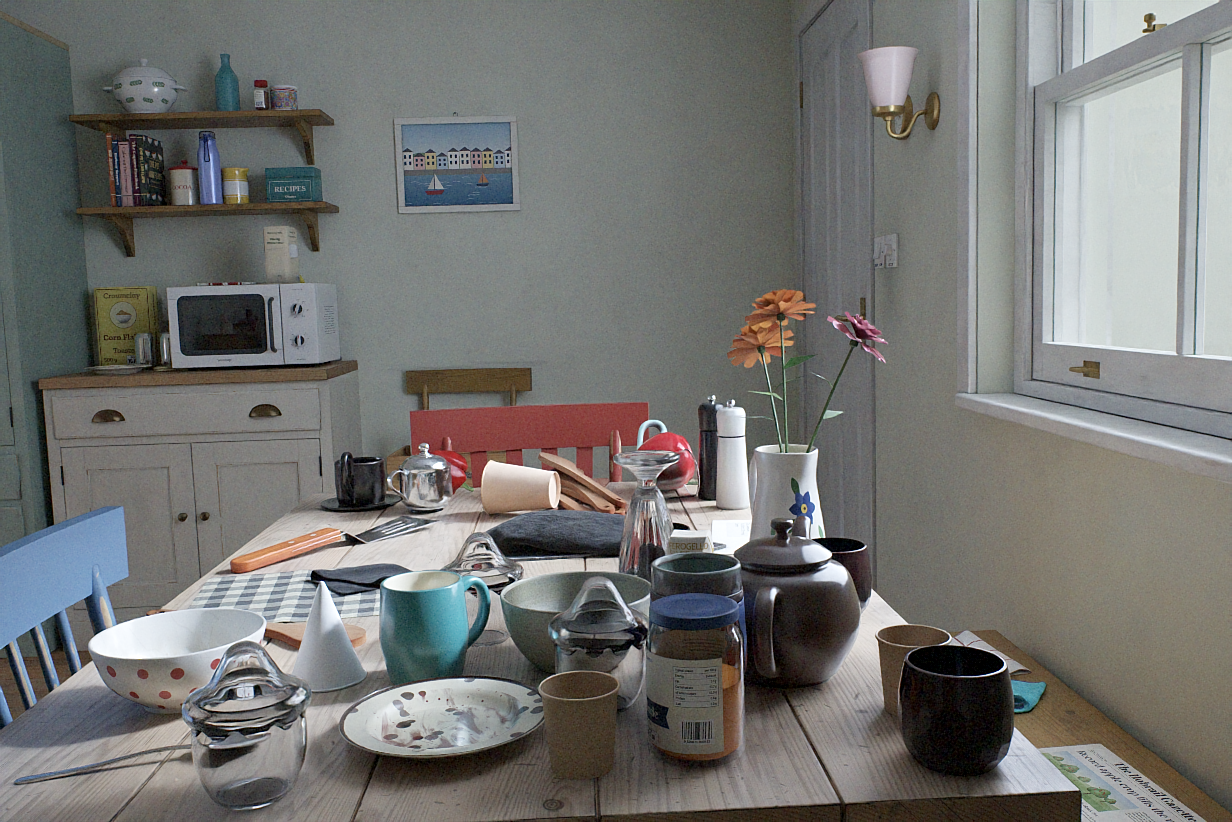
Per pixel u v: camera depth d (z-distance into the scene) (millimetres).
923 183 2540
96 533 1216
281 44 3865
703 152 3973
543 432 2120
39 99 3601
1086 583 1791
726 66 3945
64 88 3784
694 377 4056
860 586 1151
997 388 2245
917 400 2641
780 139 3981
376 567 1416
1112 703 1717
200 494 3528
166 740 894
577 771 796
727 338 4046
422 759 831
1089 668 1791
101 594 1210
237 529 3556
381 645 998
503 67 3909
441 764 831
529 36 3902
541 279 3992
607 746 803
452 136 3917
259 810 765
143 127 3815
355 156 3916
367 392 4005
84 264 3892
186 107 3872
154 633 1028
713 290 4026
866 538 3162
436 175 3928
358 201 3933
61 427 3472
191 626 1044
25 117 3503
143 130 3873
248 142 3894
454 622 993
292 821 747
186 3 3836
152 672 908
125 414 3477
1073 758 1474
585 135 3947
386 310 3977
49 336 3613
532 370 4025
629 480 4084
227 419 3494
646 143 3960
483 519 1758
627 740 866
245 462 3526
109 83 3851
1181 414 1627
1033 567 1999
